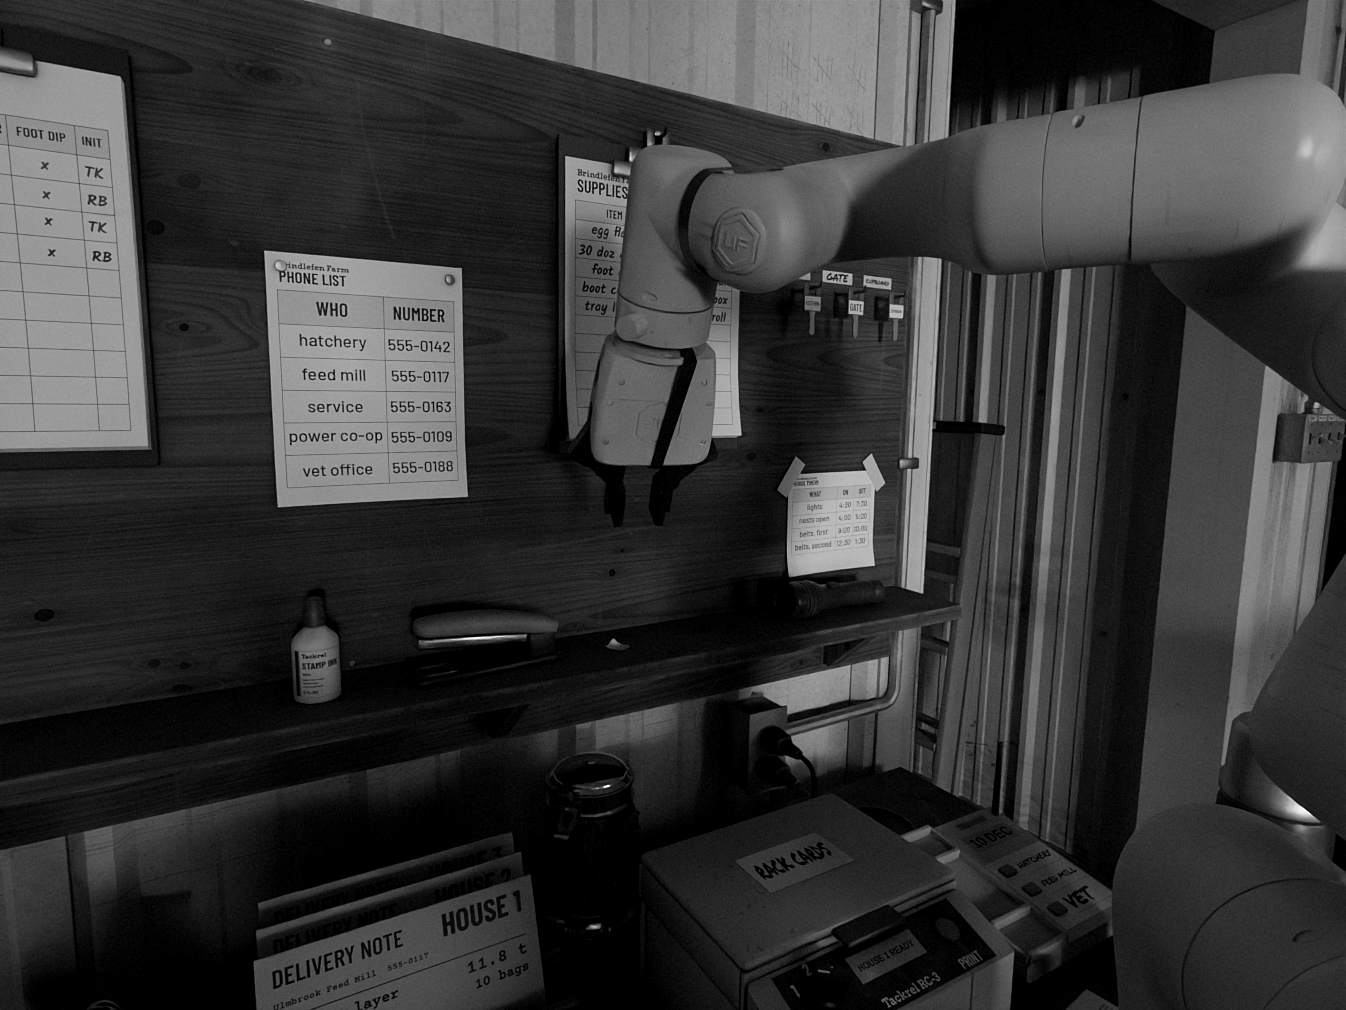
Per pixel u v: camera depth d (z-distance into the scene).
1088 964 0.737
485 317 0.763
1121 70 1.901
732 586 0.955
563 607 0.843
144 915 0.708
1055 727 2.146
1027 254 0.430
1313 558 1.829
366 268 0.701
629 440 0.634
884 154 0.538
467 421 0.767
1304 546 1.805
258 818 0.747
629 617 0.887
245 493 0.676
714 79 0.901
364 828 0.785
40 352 0.582
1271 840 0.352
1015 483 2.216
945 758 2.260
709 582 0.937
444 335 0.744
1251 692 1.802
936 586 2.482
